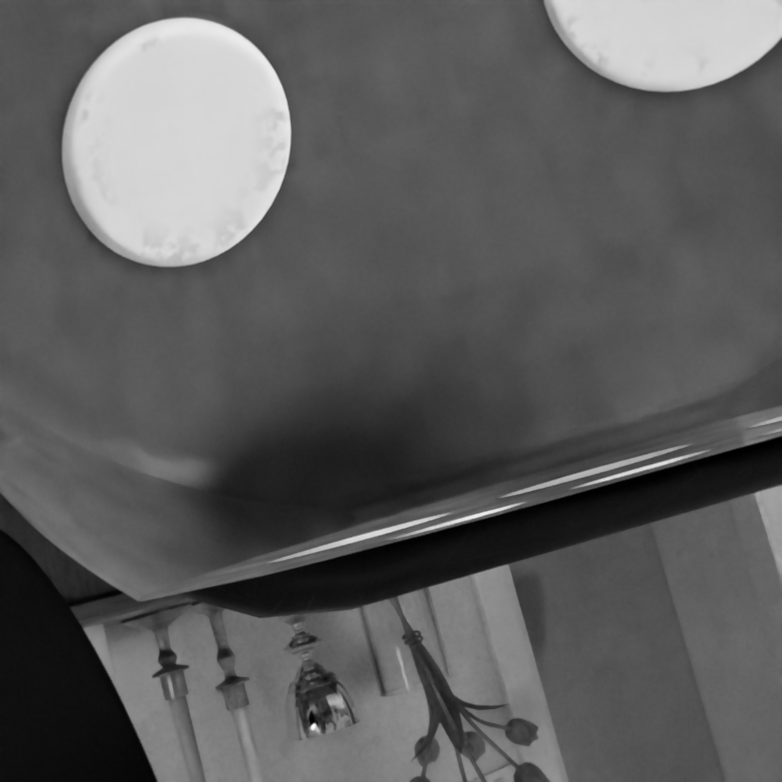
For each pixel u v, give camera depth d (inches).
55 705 3.32
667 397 3.23
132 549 3.94
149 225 3.64
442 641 87.47
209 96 3.61
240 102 3.58
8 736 3.22
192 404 3.55
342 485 3.43
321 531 3.52
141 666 75.80
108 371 3.61
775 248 3.17
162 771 75.02
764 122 3.19
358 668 83.52
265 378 3.50
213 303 3.54
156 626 68.30
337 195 3.46
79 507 3.89
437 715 75.59
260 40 3.53
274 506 3.49
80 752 3.38
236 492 3.51
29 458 3.84
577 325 3.29
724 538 193.78
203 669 77.82
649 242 3.25
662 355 3.23
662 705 197.19
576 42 3.35
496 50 3.37
